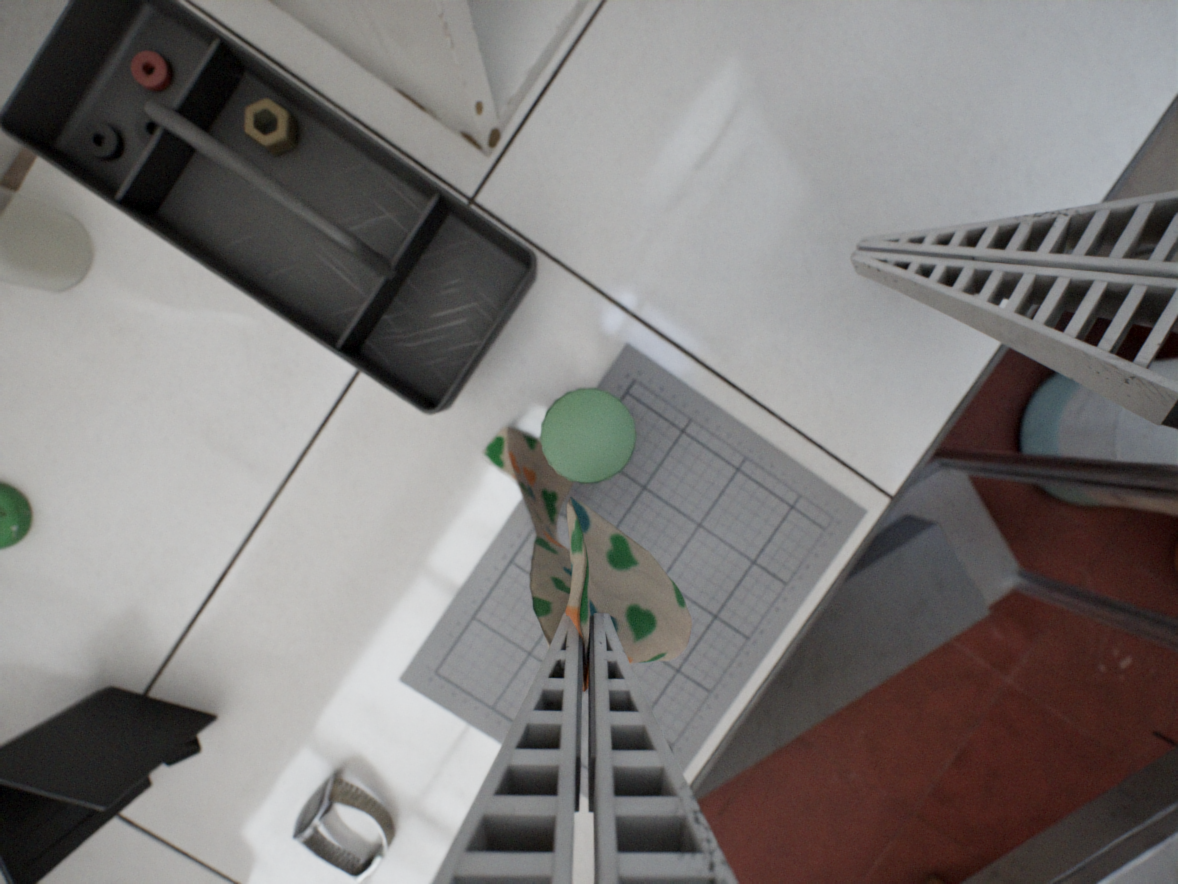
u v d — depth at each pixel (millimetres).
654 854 77
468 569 378
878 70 367
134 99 289
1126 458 1094
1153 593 1397
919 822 1413
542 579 195
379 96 355
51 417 360
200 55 289
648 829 84
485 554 375
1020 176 375
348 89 354
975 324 186
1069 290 166
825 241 373
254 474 368
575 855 395
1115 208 160
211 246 296
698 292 372
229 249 296
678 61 361
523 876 74
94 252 354
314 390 366
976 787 1413
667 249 369
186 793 381
